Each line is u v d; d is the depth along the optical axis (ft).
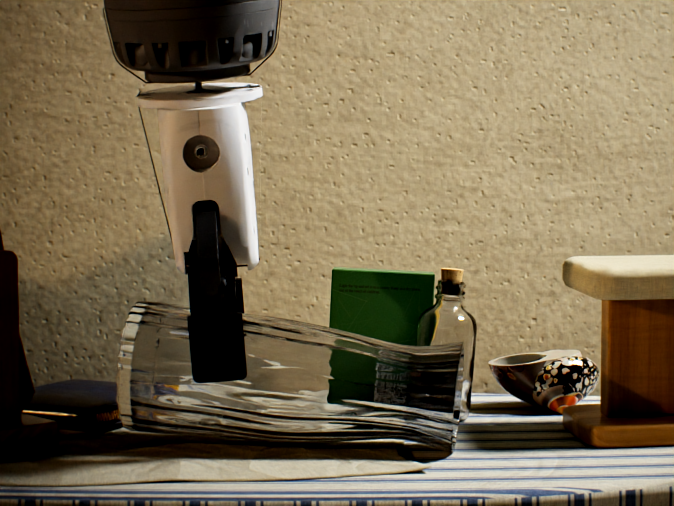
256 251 3.392
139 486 3.178
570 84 4.606
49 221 4.541
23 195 4.534
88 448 3.521
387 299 3.982
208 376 3.407
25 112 4.527
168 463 3.382
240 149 3.343
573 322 4.630
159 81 3.379
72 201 4.543
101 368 4.563
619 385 3.669
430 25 4.579
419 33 4.579
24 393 3.493
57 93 4.530
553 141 4.609
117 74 4.537
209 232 3.295
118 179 4.547
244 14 3.312
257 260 3.394
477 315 4.615
